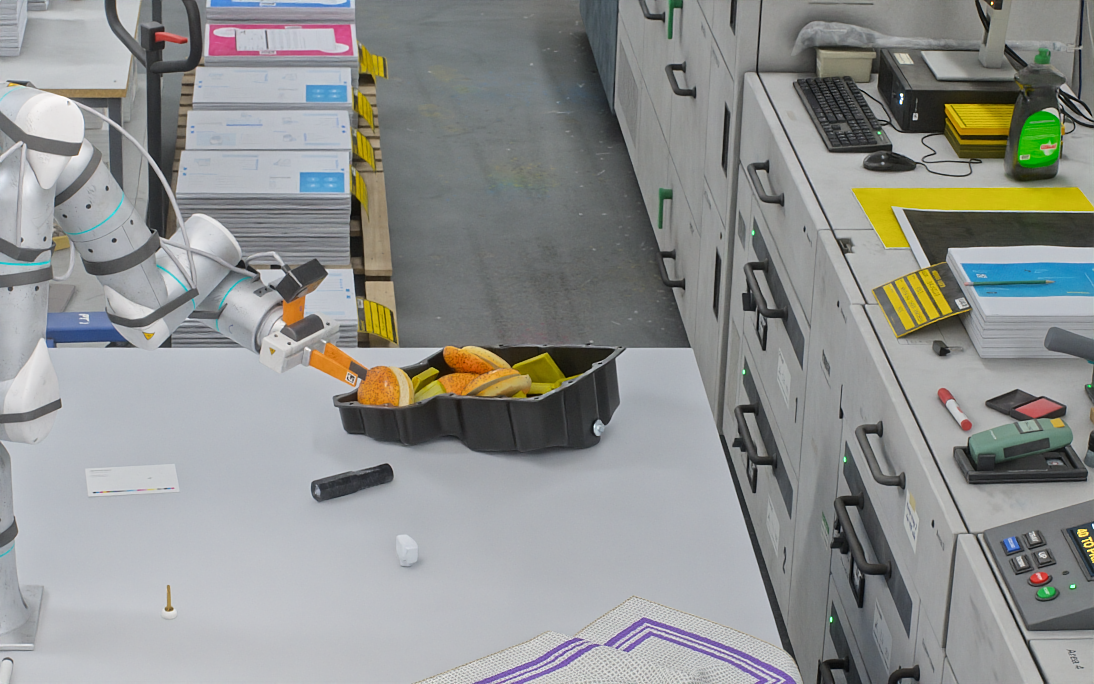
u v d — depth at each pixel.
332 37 8.656
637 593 4.434
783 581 5.944
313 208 7.527
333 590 4.411
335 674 4.177
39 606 4.310
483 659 4.226
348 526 4.608
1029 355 5.013
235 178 7.608
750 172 6.067
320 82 8.355
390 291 7.438
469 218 8.325
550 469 4.823
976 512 4.456
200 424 4.939
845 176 5.831
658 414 5.037
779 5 6.387
